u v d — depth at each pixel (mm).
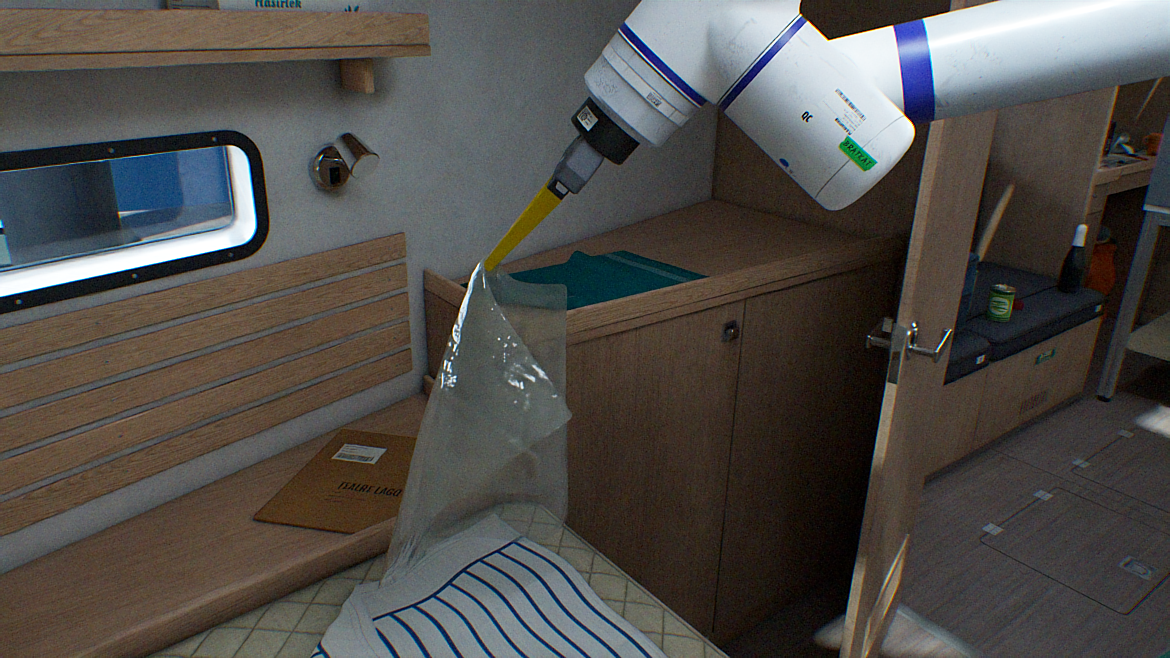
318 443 1403
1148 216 3023
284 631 971
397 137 1412
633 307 1410
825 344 1821
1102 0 716
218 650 940
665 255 1787
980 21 750
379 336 1478
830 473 2005
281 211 1270
